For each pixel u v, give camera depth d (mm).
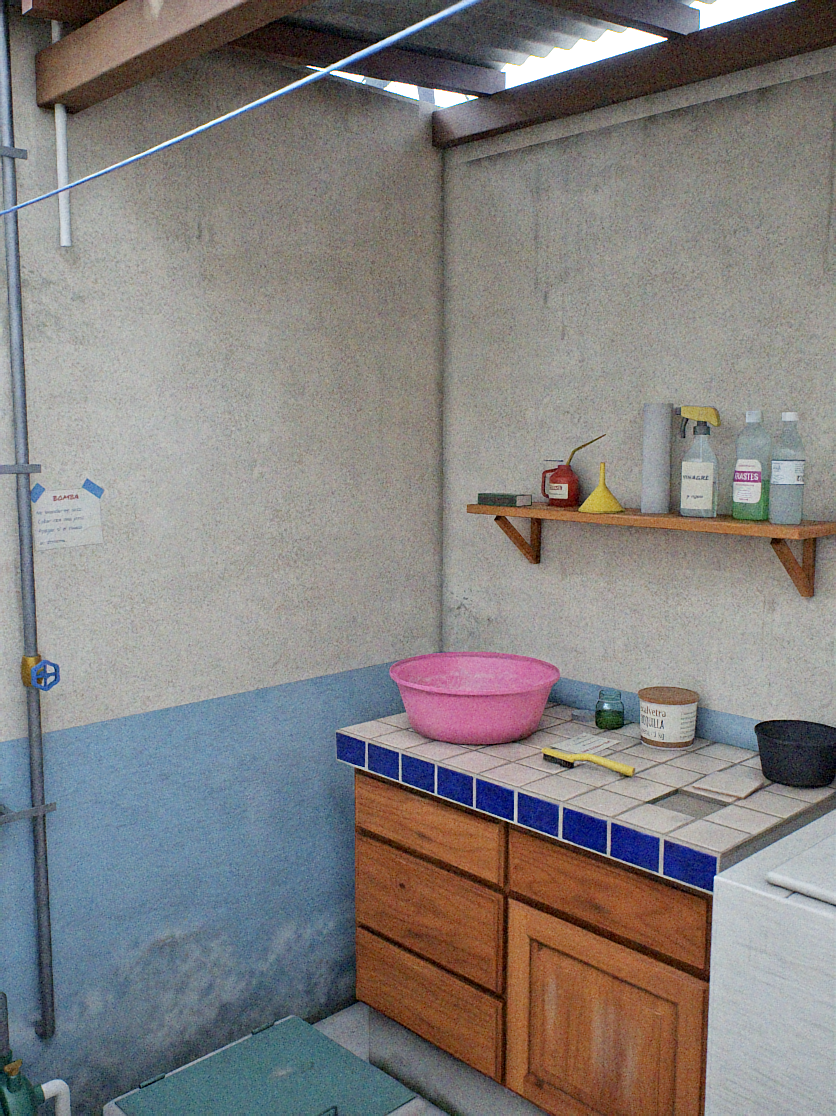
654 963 1929
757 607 2302
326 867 2800
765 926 1576
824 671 2204
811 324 2159
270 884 2674
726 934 1626
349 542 2751
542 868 2099
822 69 2097
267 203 2477
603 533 2584
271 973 2704
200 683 2473
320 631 2711
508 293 2735
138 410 2297
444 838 2299
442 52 2525
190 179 2331
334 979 2859
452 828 2278
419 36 2376
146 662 2368
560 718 2594
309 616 2681
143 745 2382
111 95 2008
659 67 2304
